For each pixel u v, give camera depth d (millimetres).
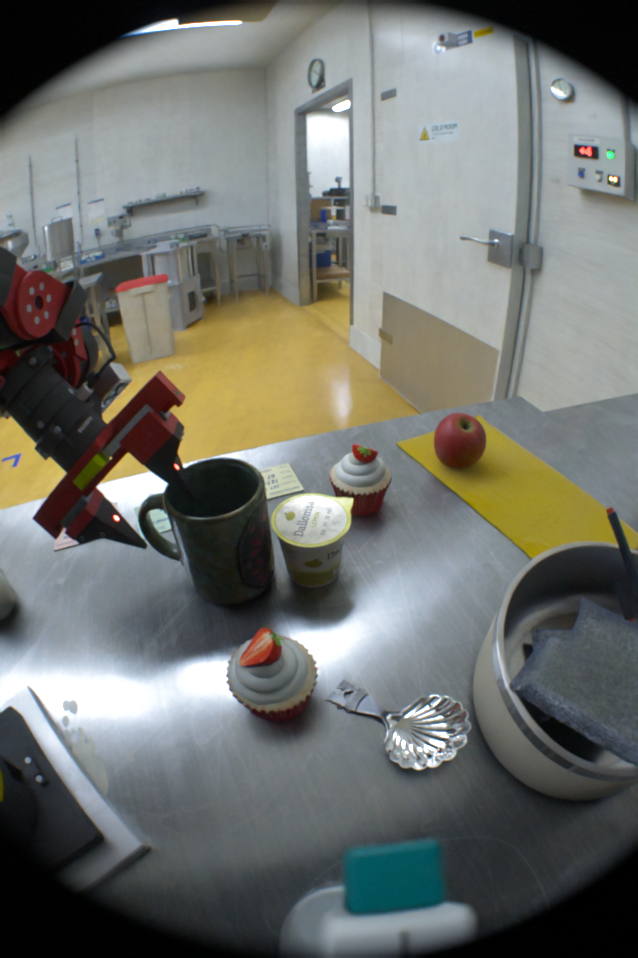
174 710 307
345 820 237
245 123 3913
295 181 3683
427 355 2276
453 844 213
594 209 1086
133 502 520
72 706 295
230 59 2972
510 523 478
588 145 905
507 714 240
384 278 2478
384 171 2071
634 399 843
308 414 2535
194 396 2773
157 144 3711
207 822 230
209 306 4690
